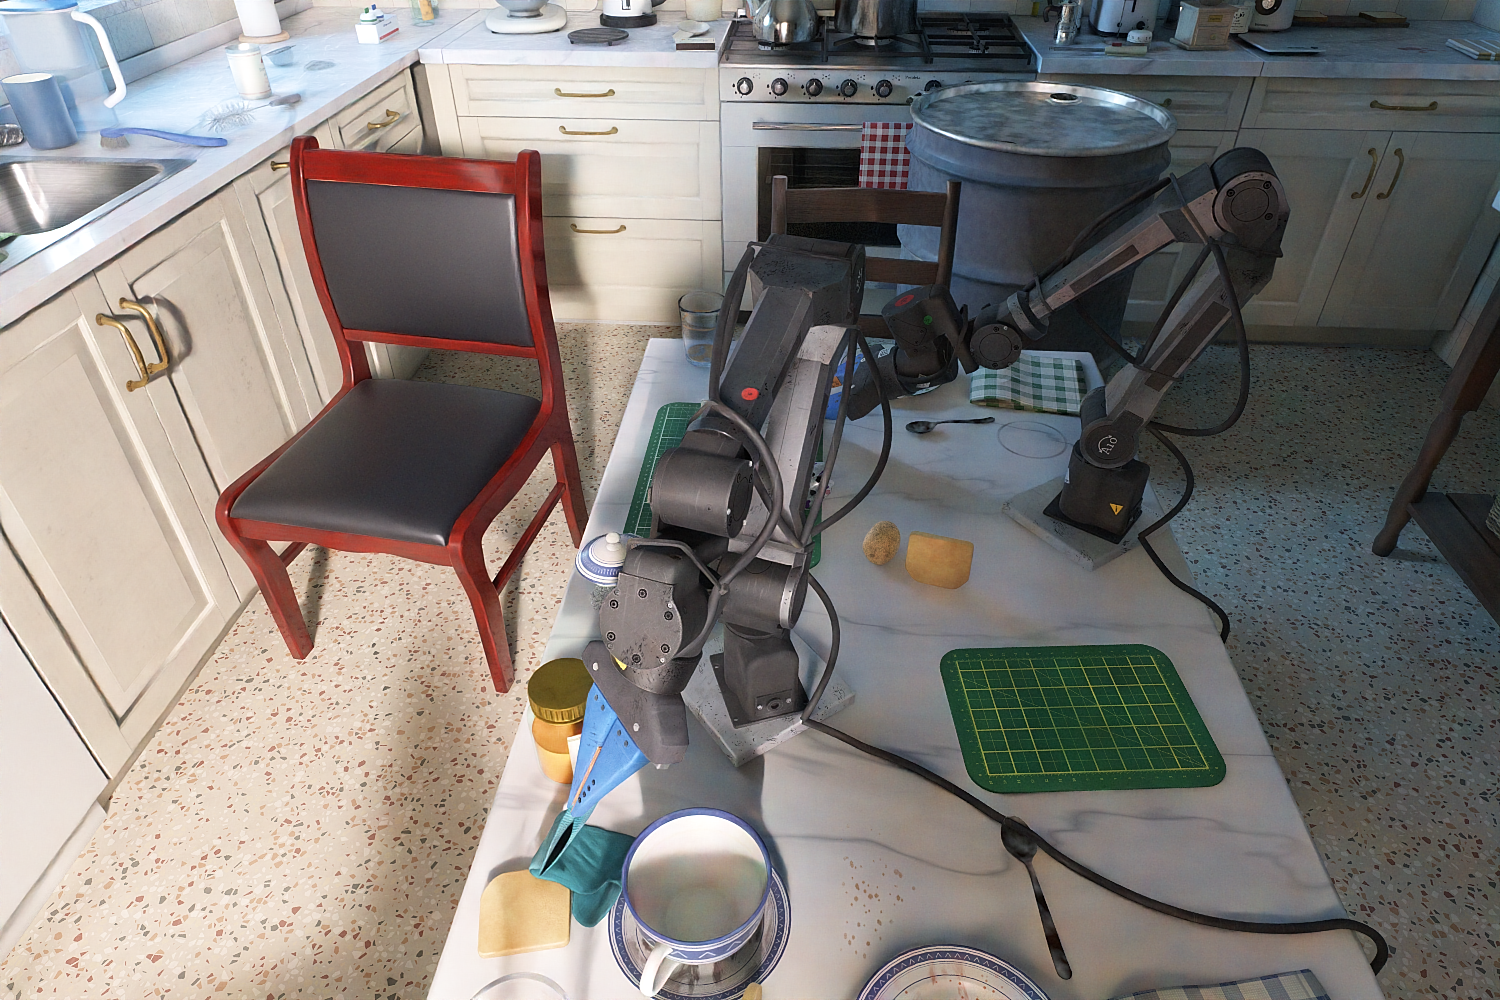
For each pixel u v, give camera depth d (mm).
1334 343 3147
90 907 1574
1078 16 2799
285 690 1953
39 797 1494
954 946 720
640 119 2820
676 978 707
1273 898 767
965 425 1339
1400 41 2773
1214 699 935
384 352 2637
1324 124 2685
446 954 731
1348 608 2145
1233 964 724
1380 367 3040
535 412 1995
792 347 732
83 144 1977
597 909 753
